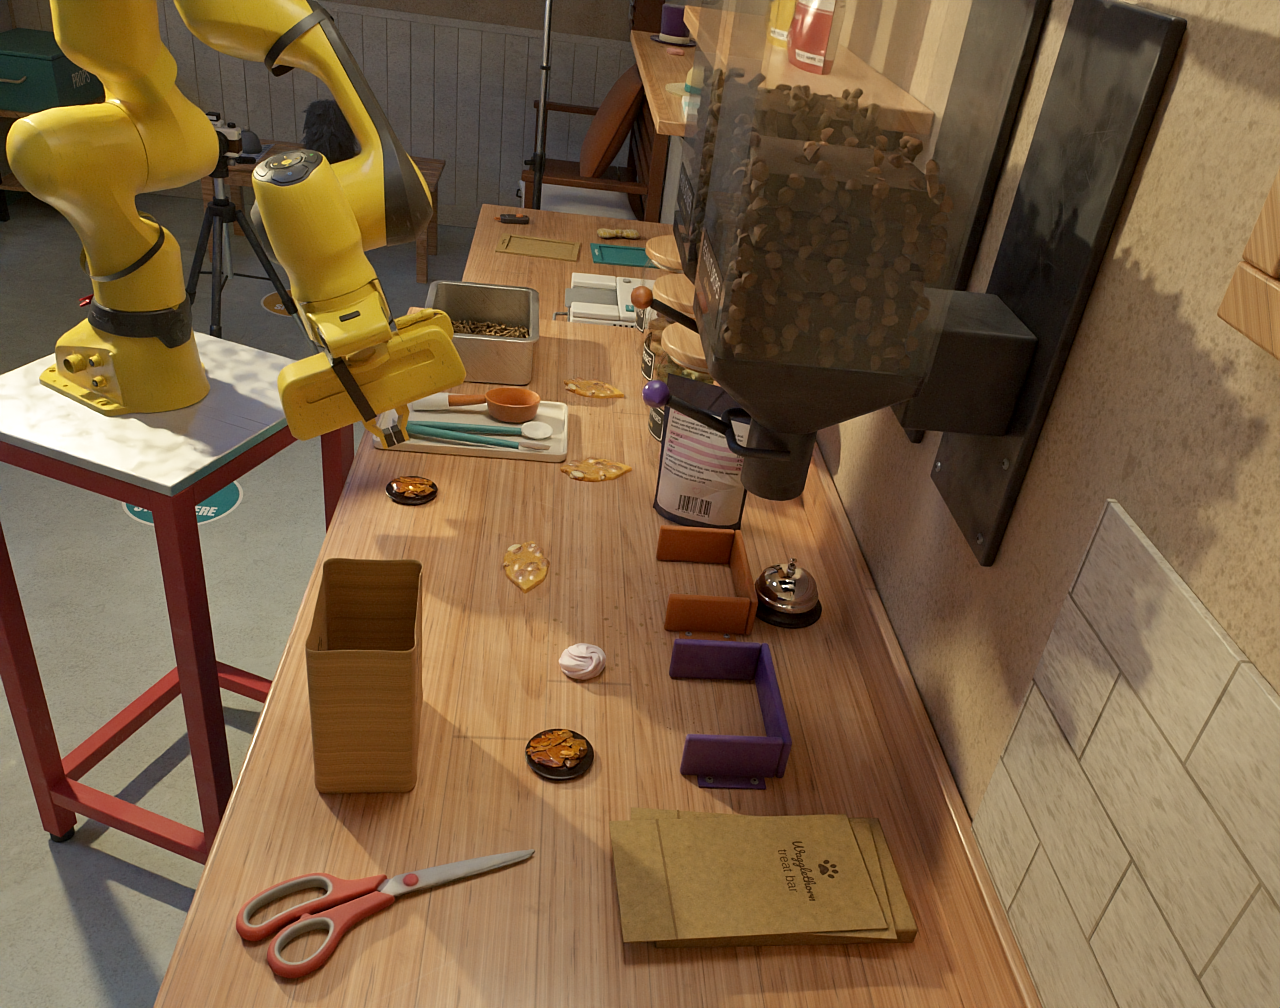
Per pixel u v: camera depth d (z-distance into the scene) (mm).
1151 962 566
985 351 731
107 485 1317
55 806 1747
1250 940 492
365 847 796
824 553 1214
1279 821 479
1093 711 640
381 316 1051
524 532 1189
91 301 1381
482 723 924
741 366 693
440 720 920
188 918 726
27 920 1668
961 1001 753
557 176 3305
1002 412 759
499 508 1225
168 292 1373
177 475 1301
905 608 987
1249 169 541
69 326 3471
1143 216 635
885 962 772
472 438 1321
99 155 1228
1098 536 648
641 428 1447
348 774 826
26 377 1457
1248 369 531
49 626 2246
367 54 4467
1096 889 624
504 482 1276
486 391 1479
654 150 3278
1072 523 694
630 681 998
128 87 1239
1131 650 604
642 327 1605
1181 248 595
